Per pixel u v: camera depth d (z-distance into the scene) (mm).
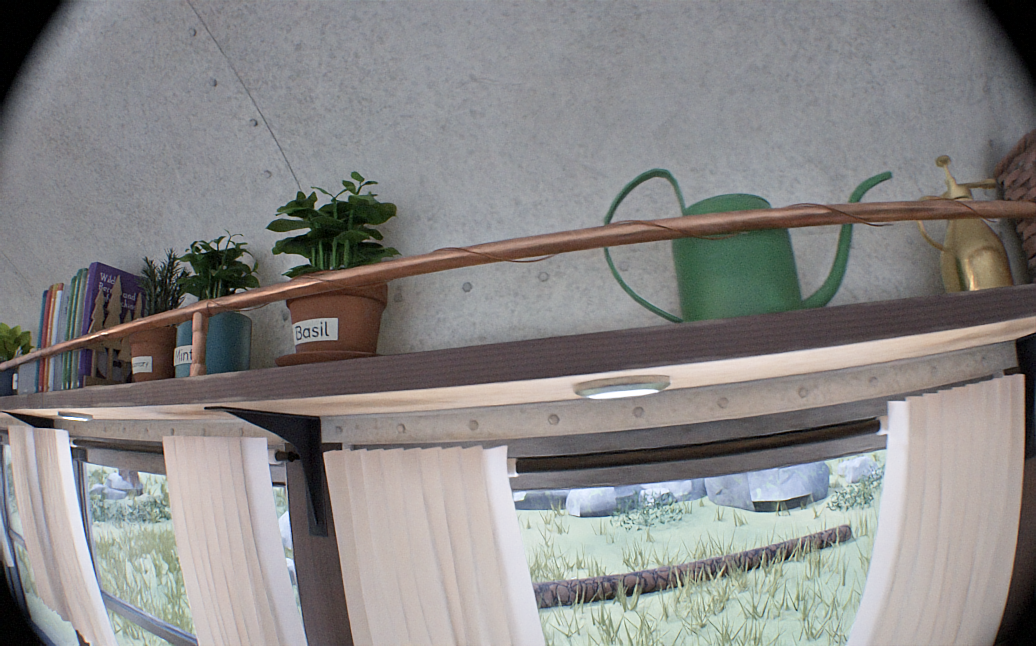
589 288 480
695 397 439
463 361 305
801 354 278
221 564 485
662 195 463
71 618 594
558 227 489
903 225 407
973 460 311
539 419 471
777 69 372
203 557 481
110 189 500
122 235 566
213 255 467
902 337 243
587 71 403
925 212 251
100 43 315
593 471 478
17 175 436
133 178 491
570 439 481
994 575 290
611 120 434
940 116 354
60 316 524
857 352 296
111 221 546
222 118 438
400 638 418
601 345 287
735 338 269
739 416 425
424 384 309
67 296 539
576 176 471
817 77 368
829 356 302
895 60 331
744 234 320
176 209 533
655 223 293
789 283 318
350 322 407
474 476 420
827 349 267
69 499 594
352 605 431
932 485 321
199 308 378
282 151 476
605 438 473
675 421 440
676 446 480
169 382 372
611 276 477
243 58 382
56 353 469
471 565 427
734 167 439
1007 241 365
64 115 380
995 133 338
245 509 472
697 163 445
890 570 318
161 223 550
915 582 322
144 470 637
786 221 277
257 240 555
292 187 507
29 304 706
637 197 469
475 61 402
